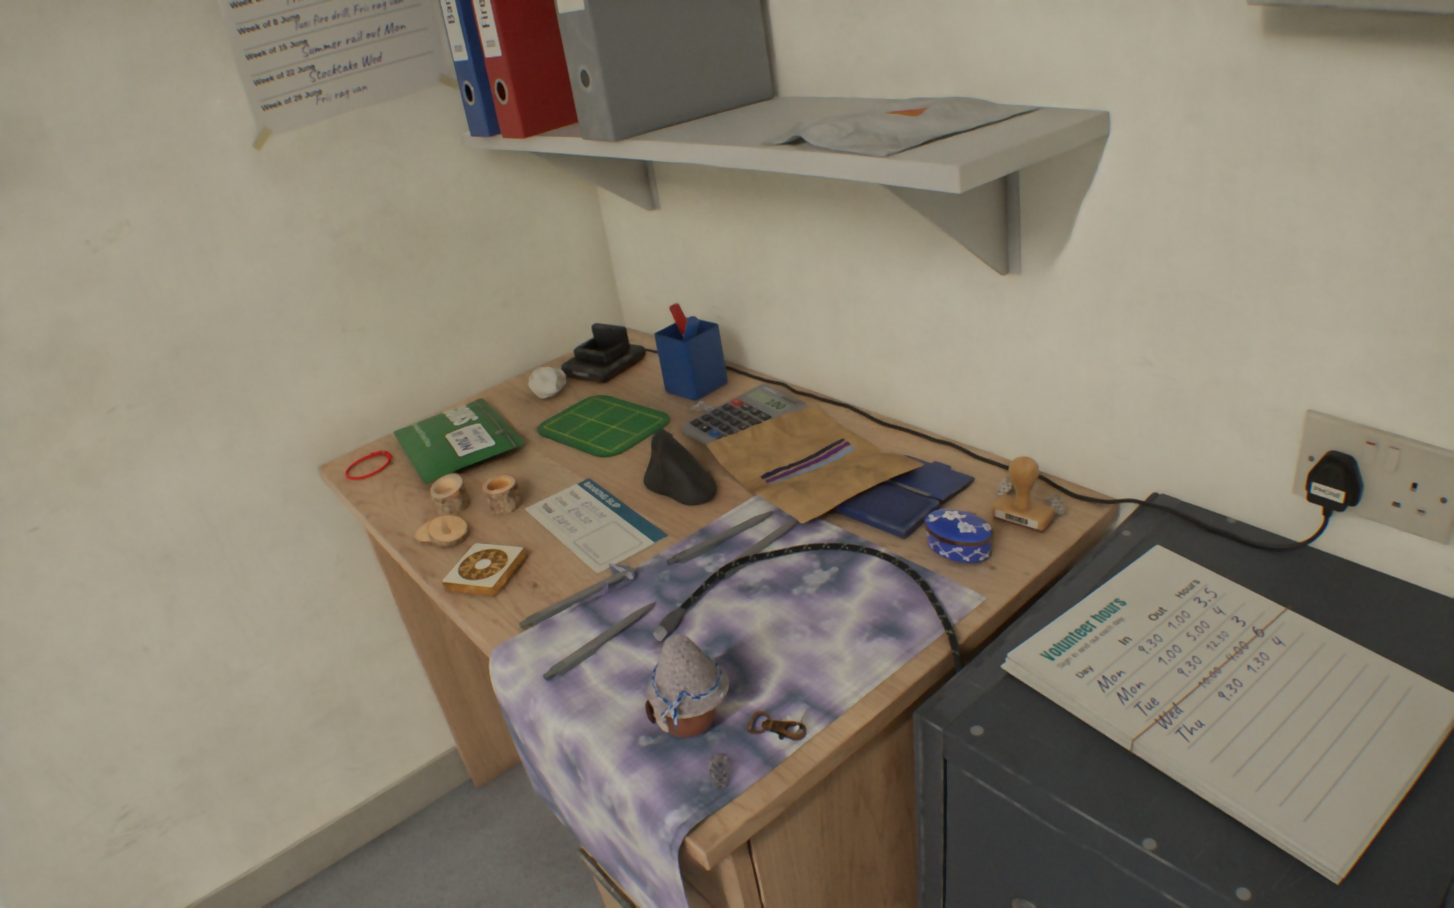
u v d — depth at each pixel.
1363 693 0.608
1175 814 0.573
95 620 1.182
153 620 1.239
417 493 1.209
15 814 1.158
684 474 1.083
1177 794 0.587
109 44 0.996
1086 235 0.858
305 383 1.301
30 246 1.006
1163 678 0.666
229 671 1.339
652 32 0.957
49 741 1.173
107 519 1.161
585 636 0.894
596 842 0.841
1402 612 0.685
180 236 1.127
